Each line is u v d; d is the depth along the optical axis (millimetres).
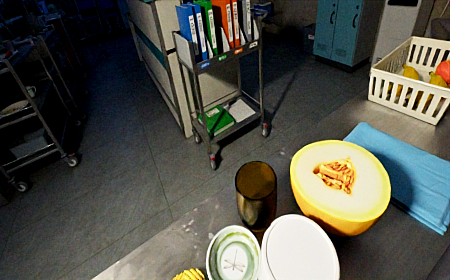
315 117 2083
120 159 2069
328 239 266
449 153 445
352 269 320
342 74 2626
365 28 2407
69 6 5845
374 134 507
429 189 387
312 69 2851
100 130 2531
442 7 2001
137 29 2913
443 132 489
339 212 292
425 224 350
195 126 1905
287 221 292
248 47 1559
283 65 3086
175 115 2164
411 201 374
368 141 496
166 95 2233
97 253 1388
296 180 342
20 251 1487
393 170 428
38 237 1550
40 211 1733
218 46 1624
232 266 340
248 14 1515
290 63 3100
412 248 328
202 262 360
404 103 581
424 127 510
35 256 1441
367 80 2435
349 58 2520
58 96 2602
